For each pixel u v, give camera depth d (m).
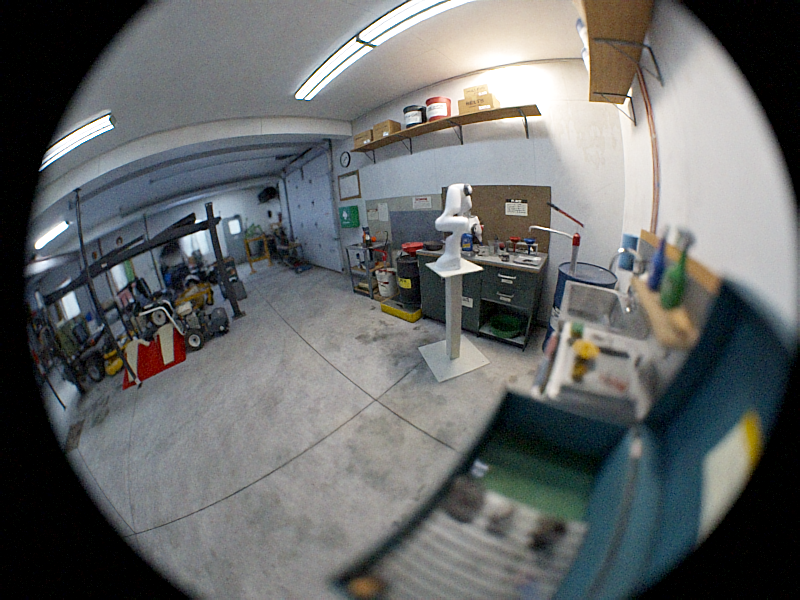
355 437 1.280
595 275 1.476
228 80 0.958
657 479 0.147
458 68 1.632
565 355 0.686
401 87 2.091
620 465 0.280
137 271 3.636
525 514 0.317
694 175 0.266
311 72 1.396
